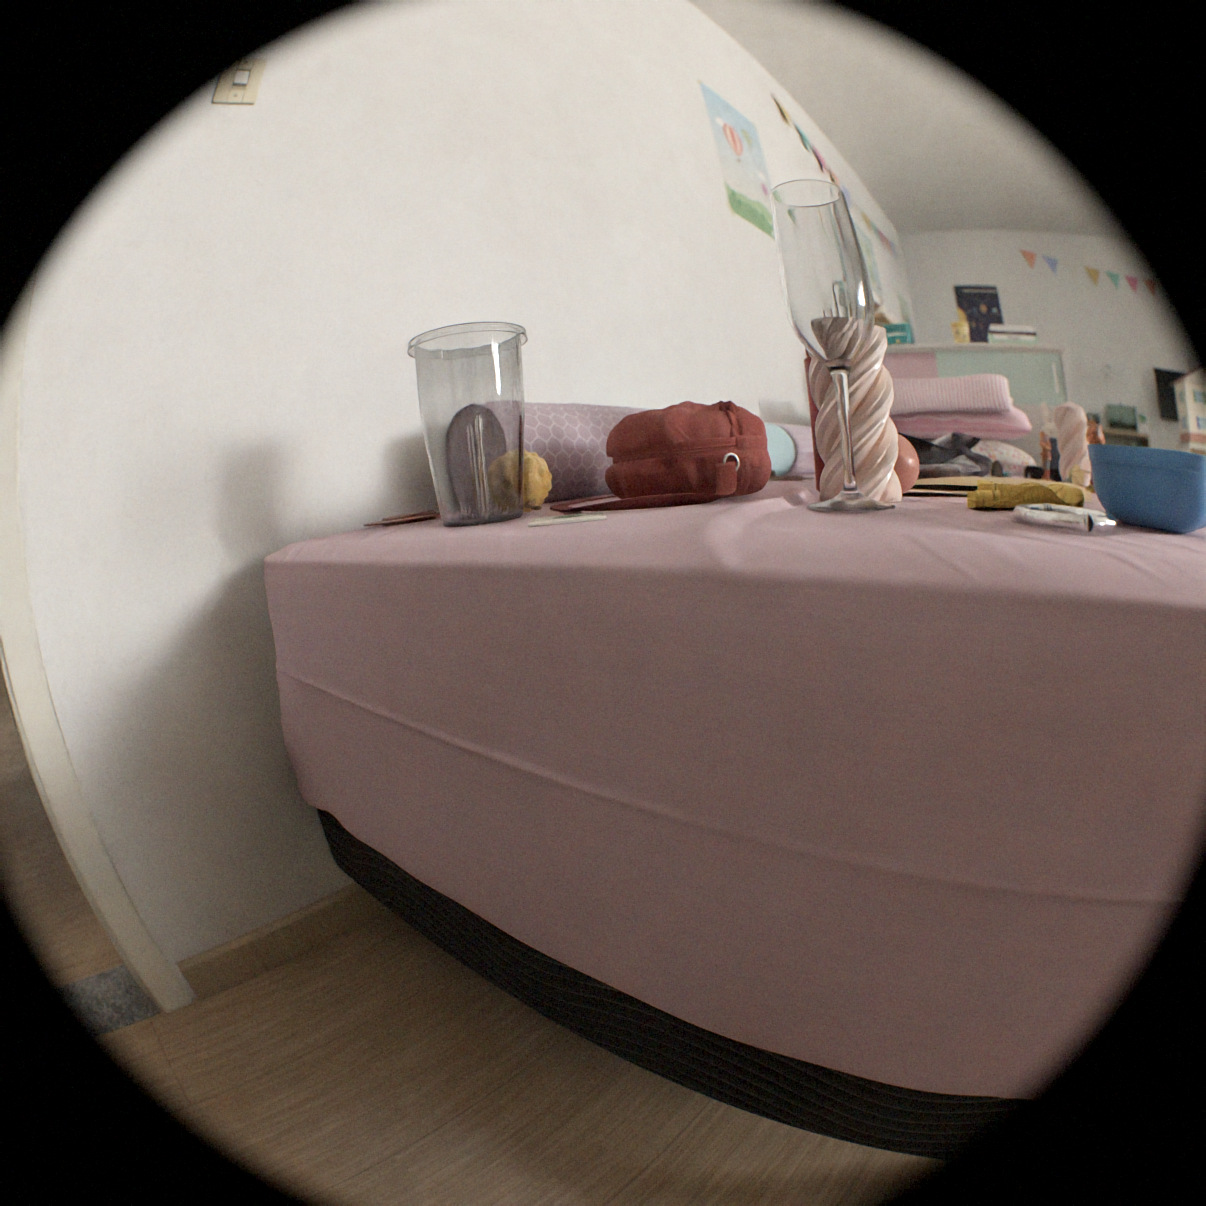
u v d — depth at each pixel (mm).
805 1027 261
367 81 605
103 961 553
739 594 239
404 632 403
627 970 346
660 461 585
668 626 262
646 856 303
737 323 1536
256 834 661
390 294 749
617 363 1150
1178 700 123
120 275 433
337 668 493
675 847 289
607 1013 384
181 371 538
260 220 564
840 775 223
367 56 583
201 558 597
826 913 238
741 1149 374
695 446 567
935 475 732
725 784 261
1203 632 114
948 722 189
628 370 1178
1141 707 135
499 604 331
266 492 657
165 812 560
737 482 568
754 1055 298
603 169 1062
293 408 669
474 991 646
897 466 454
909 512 301
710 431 566
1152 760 132
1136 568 146
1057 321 3215
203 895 590
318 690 536
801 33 1456
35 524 415
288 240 606
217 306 555
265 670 675
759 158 1688
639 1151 391
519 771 355
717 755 260
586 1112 450
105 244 399
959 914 194
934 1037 205
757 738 245
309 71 520
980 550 191
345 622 463
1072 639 153
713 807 268
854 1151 332
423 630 387
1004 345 1436
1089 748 151
